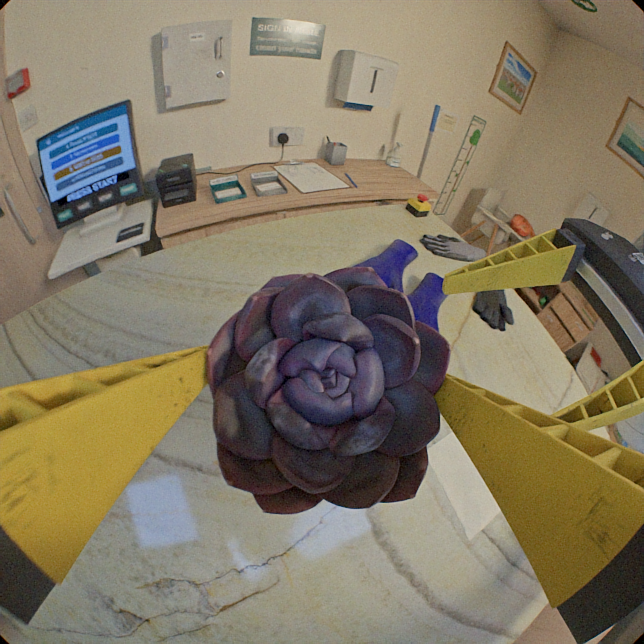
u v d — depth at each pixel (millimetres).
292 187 838
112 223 617
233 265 584
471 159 1425
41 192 492
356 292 91
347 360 78
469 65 758
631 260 66
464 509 320
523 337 579
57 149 371
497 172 1643
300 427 68
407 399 83
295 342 84
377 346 87
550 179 1253
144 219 644
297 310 87
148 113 566
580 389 496
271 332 90
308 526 298
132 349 419
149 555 217
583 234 92
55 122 350
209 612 180
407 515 317
